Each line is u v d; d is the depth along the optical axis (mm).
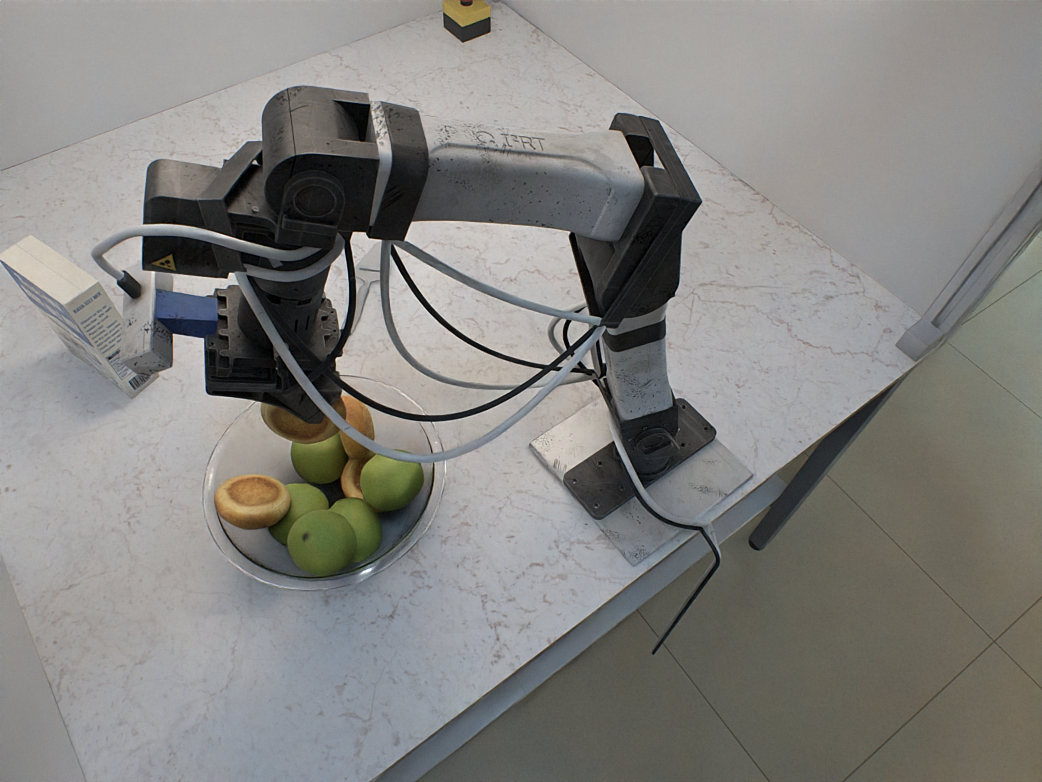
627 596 1360
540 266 1089
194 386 956
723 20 1080
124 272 508
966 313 961
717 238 1130
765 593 1605
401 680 758
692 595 940
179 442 909
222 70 1291
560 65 1379
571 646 1307
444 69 1364
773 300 1061
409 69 1361
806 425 943
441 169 447
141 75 1213
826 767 1413
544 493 881
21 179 1172
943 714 1472
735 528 1441
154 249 449
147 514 854
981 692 1497
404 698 748
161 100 1262
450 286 1063
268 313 517
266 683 753
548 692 1481
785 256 1111
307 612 795
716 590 1607
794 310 1051
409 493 794
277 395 589
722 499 878
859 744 1438
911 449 1818
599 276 552
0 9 1032
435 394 957
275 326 526
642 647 1535
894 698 1487
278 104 439
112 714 733
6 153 1169
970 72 837
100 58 1157
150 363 500
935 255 987
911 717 1467
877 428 1850
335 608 798
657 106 1282
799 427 941
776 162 1130
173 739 722
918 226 986
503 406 949
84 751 713
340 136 428
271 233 470
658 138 519
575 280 1074
